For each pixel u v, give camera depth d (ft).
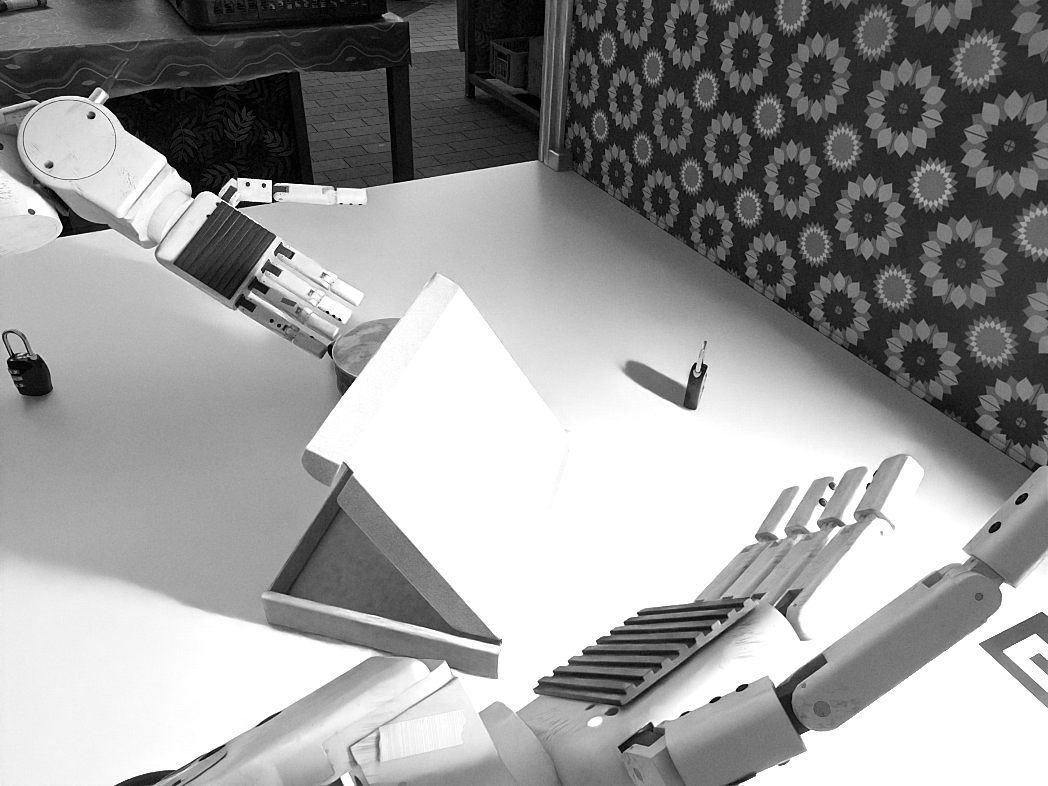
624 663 0.824
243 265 2.291
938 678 1.676
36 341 2.577
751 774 0.620
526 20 13.797
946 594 0.599
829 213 2.629
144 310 2.756
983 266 2.203
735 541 1.974
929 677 1.677
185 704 1.566
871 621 0.635
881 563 1.932
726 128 2.951
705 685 0.749
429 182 3.789
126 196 2.122
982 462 2.255
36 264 2.994
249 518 1.977
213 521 1.964
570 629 1.743
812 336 2.777
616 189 3.693
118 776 1.446
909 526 2.038
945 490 2.154
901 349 2.517
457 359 1.821
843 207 2.572
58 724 1.523
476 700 1.596
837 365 2.633
